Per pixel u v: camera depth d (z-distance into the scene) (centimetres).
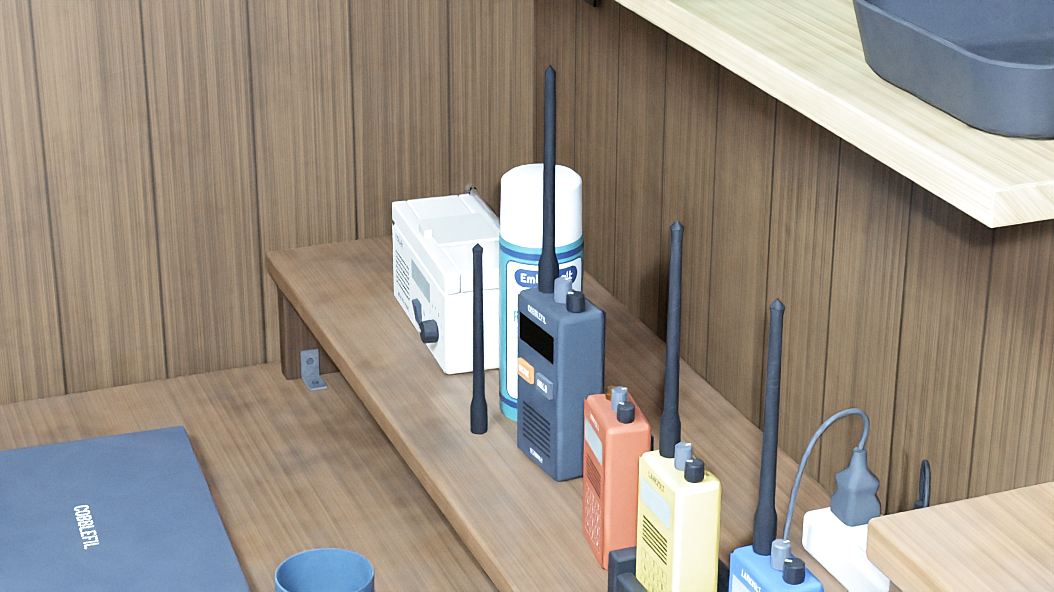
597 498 142.6
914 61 99.8
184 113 196.1
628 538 142.4
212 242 202.0
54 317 198.8
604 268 197.8
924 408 145.5
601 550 142.8
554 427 153.4
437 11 201.9
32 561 165.0
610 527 141.7
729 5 117.6
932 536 84.5
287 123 200.4
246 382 201.2
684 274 180.6
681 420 164.9
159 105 194.9
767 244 164.7
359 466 185.2
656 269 186.2
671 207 181.2
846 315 154.2
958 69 96.0
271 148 200.7
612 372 173.2
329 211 205.4
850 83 103.9
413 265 178.7
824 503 152.5
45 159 192.7
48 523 170.6
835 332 156.2
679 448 129.1
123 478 177.9
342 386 200.4
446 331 170.8
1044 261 129.2
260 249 204.2
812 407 161.5
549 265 153.3
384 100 203.2
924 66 99.0
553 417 153.3
